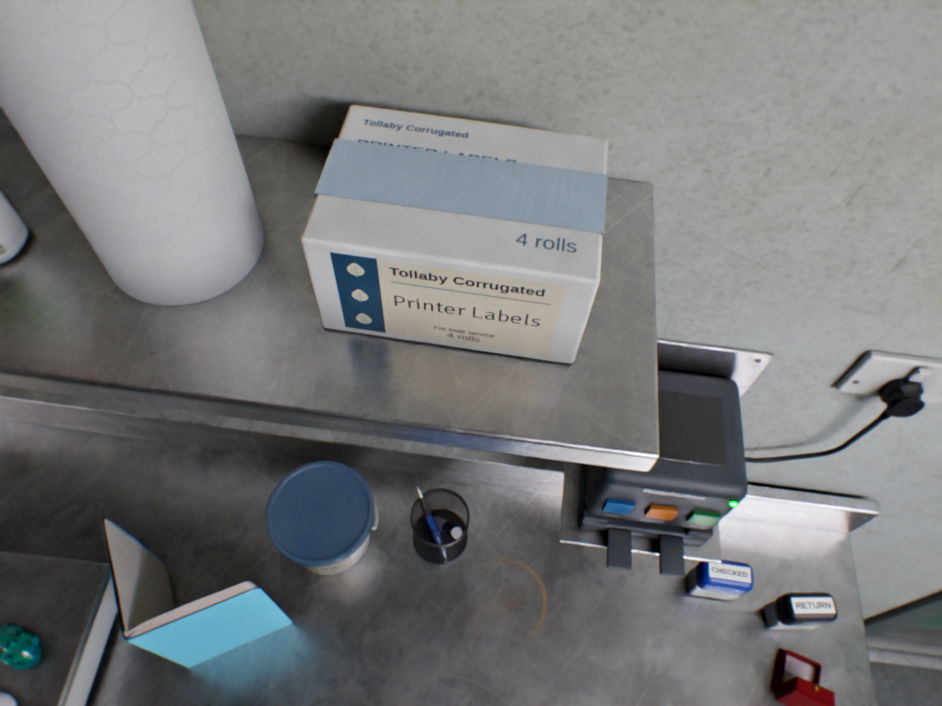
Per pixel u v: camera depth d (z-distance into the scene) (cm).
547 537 102.3
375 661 92.3
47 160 36.0
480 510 104.1
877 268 59.8
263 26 47.2
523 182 41.2
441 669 92.2
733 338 71.2
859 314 65.3
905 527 108.1
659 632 95.8
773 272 61.9
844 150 49.9
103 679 89.7
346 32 46.9
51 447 106.6
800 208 55.1
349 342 45.3
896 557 120.0
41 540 99.0
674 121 49.7
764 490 98.1
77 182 36.7
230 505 103.0
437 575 98.7
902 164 50.2
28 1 28.1
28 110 32.9
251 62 49.8
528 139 43.3
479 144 42.8
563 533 80.6
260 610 83.7
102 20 30.0
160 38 32.7
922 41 42.3
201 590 96.3
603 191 41.0
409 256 38.0
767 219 56.6
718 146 51.0
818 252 59.0
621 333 46.6
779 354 72.5
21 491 102.7
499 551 100.9
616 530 78.5
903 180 51.4
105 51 31.0
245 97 52.6
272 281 47.7
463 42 46.4
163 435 105.3
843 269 60.4
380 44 47.3
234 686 90.0
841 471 94.1
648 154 52.5
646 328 46.9
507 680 91.8
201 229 42.0
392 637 94.1
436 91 50.0
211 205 41.4
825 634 96.4
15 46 29.7
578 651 94.0
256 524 101.6
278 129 54.9
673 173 53.7
